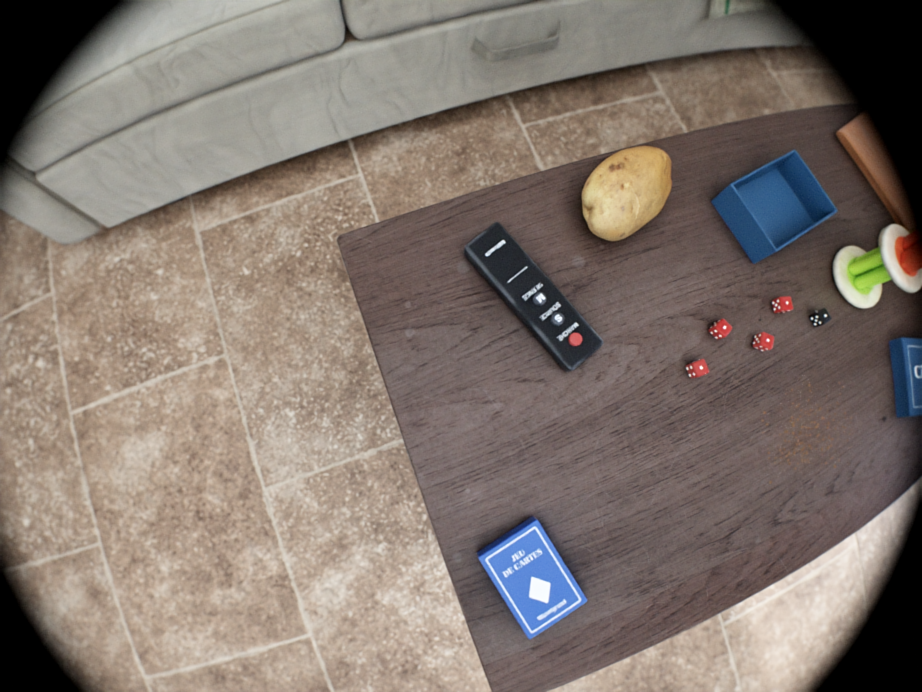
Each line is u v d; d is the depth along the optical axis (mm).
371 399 893
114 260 936
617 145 997
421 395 435
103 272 931
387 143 989
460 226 465
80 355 899
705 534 416
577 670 394
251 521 850
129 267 933
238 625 816
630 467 427
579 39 821
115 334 908
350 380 899
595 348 425
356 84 763
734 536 416
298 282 931
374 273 455
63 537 833
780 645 817
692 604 405
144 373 895
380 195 967
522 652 397
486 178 977
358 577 836
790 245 469
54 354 898
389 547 847
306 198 964
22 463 857
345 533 850
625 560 412
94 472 858
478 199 471
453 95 878
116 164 713
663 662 813
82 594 815
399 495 863
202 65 601
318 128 838
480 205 469
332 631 818
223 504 854
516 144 993
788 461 429
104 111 595
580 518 418
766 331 451
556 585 390
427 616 826
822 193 442
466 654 815
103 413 879
